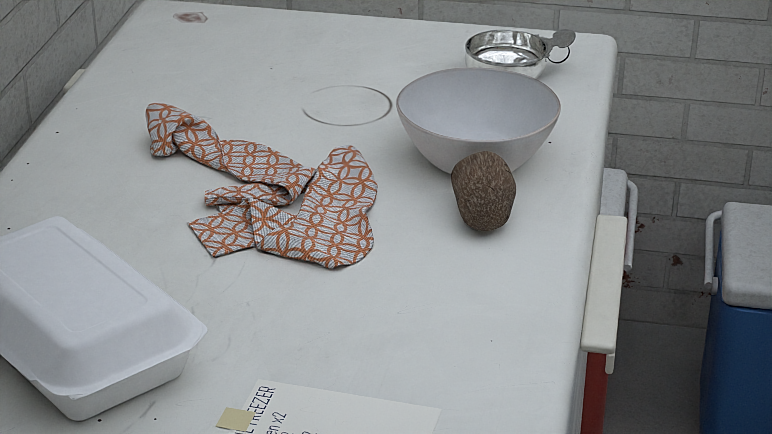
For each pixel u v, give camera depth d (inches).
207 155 58.37
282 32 69.46
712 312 95.96
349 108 62.87
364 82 65.00
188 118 58.92
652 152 101.10
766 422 92.23
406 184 57.42
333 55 67.34
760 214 94.79
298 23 70.35
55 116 62.12
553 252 53.31
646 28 96.74
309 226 53.73
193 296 50.83
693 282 105.59
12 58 66.73
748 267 89.51
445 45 68.32
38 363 44.23
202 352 48.10
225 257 52.93
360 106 63.03
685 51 97.04
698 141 100.07
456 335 48.96
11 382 46.70
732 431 93.03
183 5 72.11
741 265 89.70
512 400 46.05
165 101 63.35
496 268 52.40
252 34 69.26
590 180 57.91
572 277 52.00
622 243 55.74
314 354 48.03
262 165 58.35
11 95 67.02
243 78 65.28
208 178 57.74
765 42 95.75
